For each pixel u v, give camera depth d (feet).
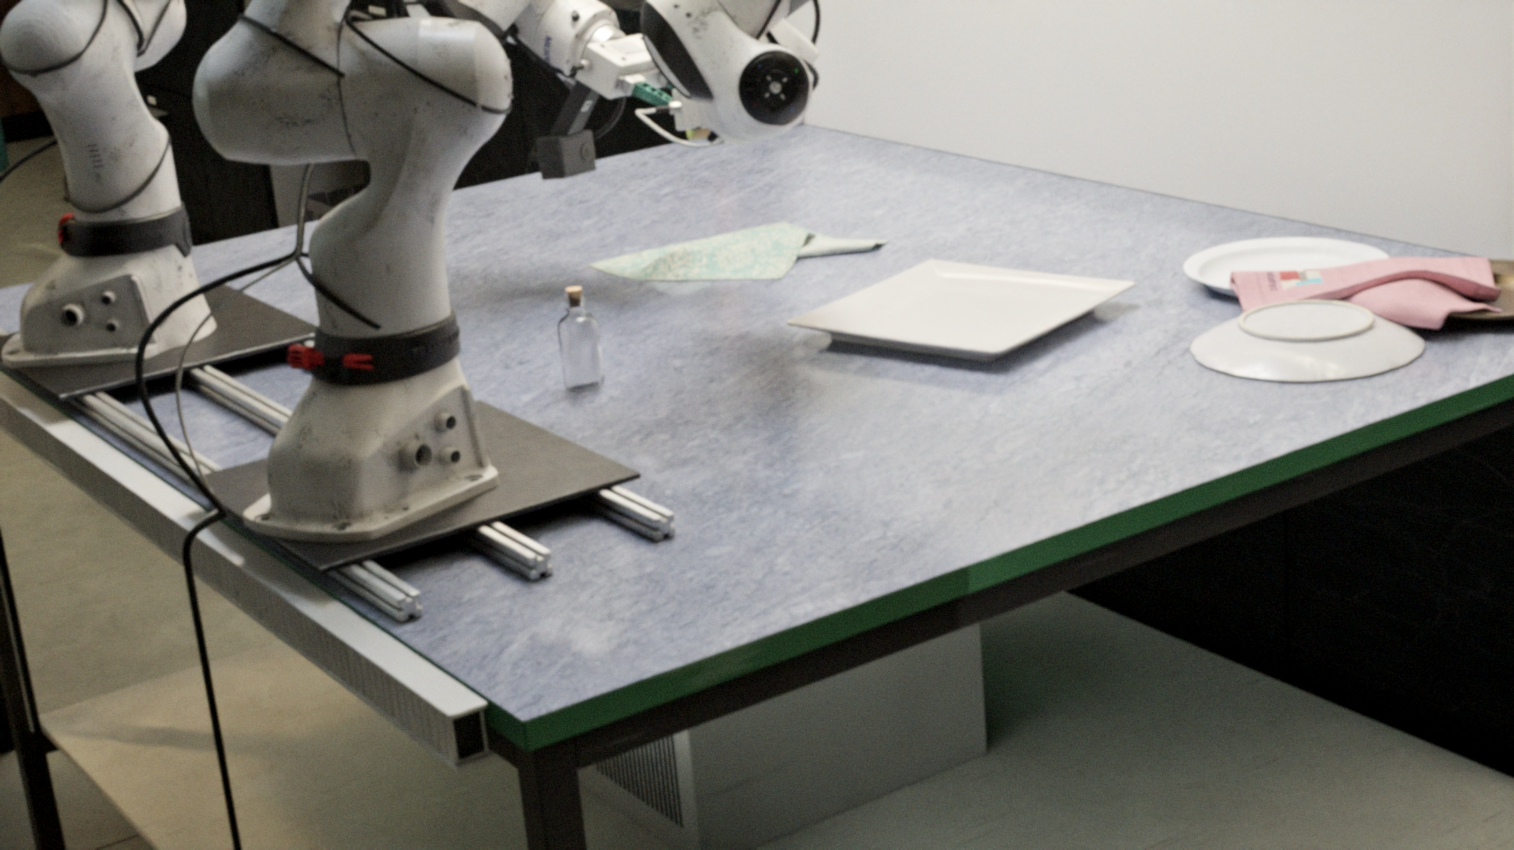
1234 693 9.113
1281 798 8.276
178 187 20.910
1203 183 9.051
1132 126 9.313
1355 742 8.633
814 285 8.410
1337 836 7.986
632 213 9.773
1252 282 7.605
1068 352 7.364
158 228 7.945
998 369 7.258
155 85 20.756
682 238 9.272
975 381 7.162
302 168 19.124
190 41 19.671
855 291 8.283
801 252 8.781
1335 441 6.422
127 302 7.945
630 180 10.404
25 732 9.798
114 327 7.938
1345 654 9.494
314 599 5.942
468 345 8.052
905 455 6.568
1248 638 9.982
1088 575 6.045
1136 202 9.183
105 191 7.863
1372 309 7.230
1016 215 9.151
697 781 8.055
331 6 6.121
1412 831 7.974
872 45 10.654
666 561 5.953
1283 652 9.813
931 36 10.268
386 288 6.160
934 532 5.982
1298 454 6.348
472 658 5.470
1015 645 9.726
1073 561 6.004
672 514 6.097
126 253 7.921
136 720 9.779
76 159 7.845
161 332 7.988
